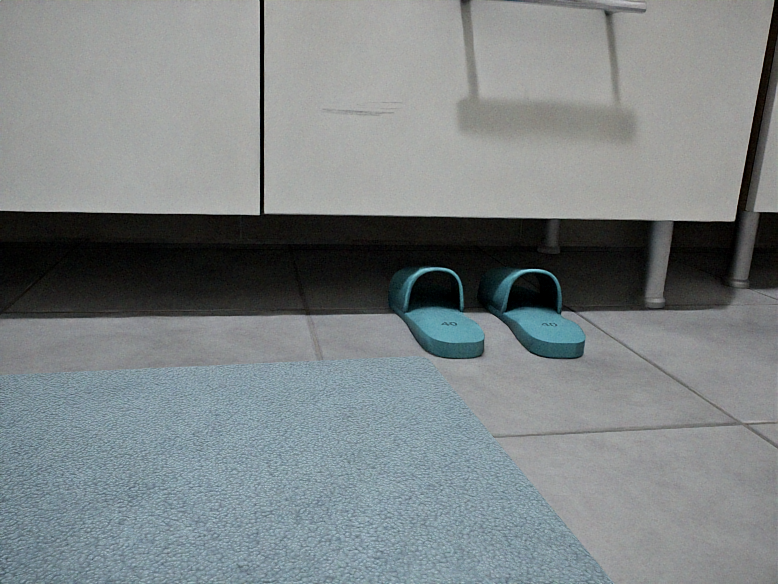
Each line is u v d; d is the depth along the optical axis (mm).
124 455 461
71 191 673
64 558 357
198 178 694
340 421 525
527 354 704
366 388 588
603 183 782
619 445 521
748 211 1005
